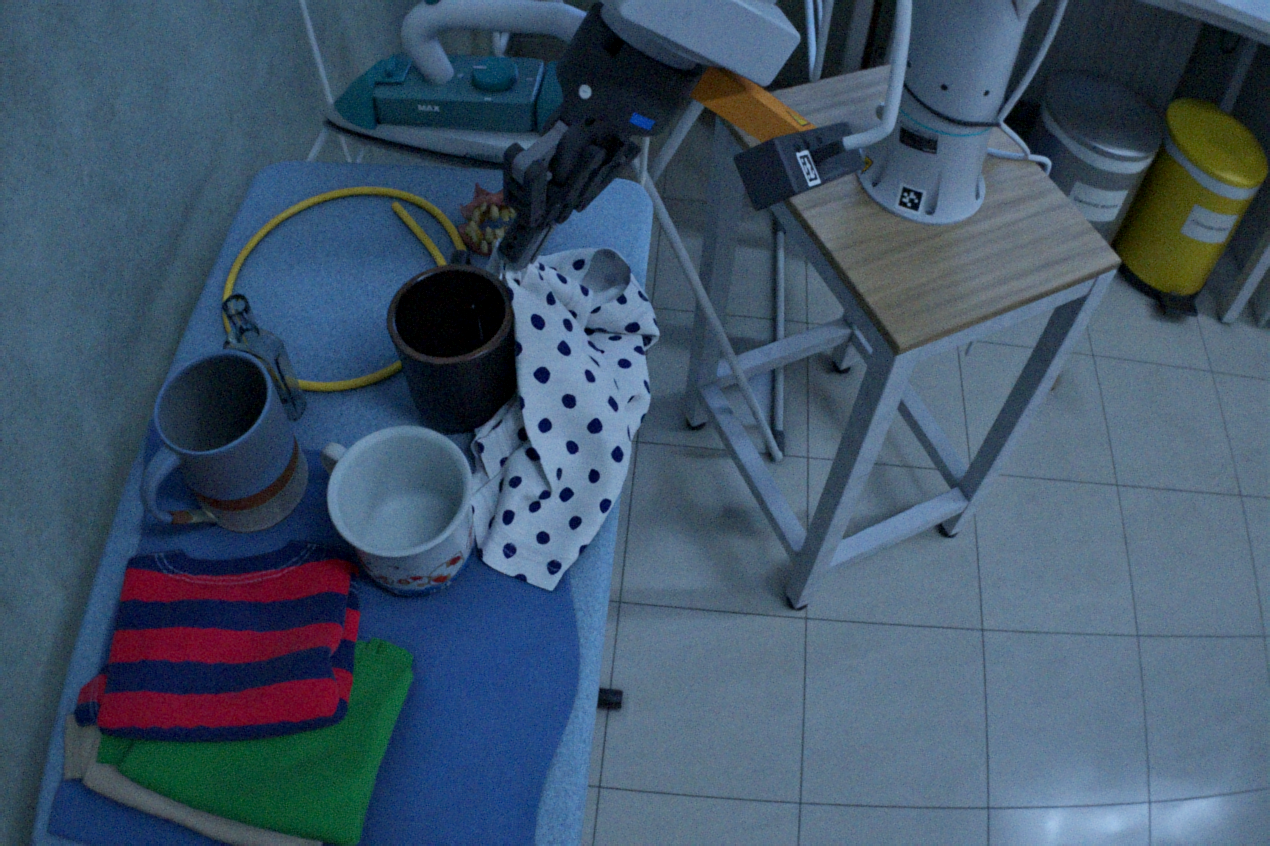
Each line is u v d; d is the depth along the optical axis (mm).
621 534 1651
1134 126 1682
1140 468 1739
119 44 654
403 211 820
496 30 799
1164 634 1555
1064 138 1715
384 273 791
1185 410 1816
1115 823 1375
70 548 672
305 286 783
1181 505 1696
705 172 2124
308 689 564
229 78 860
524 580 647
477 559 657
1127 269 1982
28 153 563
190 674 578
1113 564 1630
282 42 968
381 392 728
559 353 653
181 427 635
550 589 642
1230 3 1279
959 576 1618
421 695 604
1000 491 1708
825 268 1096
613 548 674
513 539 659
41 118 571
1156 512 1688
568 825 564
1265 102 1864
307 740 566
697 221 2042
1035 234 1099
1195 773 1412
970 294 1043
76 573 682
